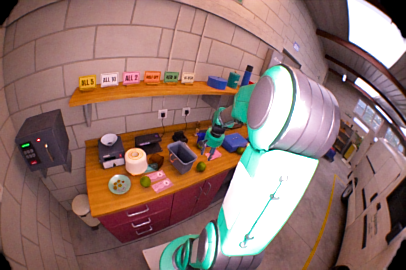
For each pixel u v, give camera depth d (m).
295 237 1.462
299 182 0.147
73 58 0.531
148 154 1.055
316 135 0.121
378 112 2.610
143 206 0.806
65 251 0.596
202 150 0.867
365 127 3.442
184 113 1.338
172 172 0.980
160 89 0.820
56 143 0.537
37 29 0.211
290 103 0.115
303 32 1.580
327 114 0.112
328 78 4.755
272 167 0.142
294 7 1.118
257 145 0.165
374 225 0.468
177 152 1.088
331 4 0.677
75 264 0.611
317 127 0.116
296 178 0.145
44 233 0.437
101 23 0.509
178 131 1.402
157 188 0.844
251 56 1.360
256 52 1.360
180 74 1.076
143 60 0.838
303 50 1.917
